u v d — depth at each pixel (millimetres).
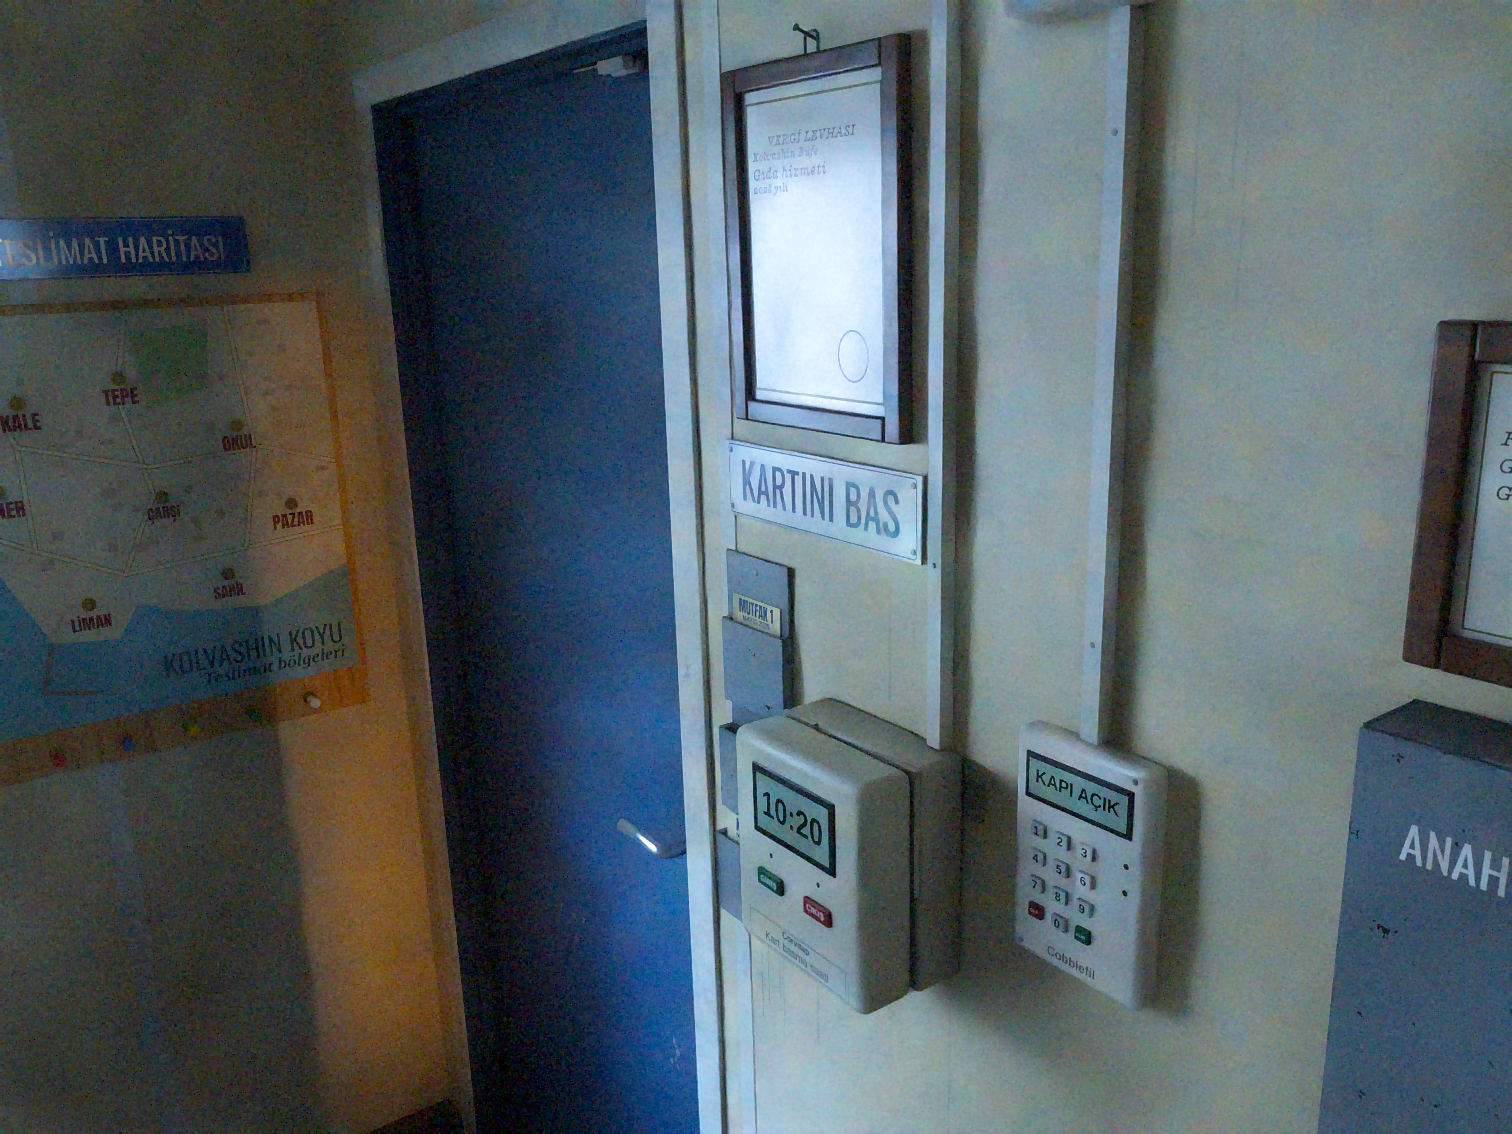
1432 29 673
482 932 2347
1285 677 815
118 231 1904
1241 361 801
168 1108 2218
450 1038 2485
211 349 2002
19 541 1894
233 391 2034
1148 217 839
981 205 958
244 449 2062
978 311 980
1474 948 674
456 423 2049
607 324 1582
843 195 1070
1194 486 846
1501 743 677
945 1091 1192
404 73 1805
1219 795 874
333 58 2043
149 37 1883
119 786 2064
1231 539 830
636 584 1640
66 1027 2090
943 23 934
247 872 2222
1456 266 685
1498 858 655
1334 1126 766
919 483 1064
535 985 2206
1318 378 761
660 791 1687
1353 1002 740
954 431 1020
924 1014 1197
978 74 938
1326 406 760
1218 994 905
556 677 1901
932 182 972
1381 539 746
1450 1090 700
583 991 2031
